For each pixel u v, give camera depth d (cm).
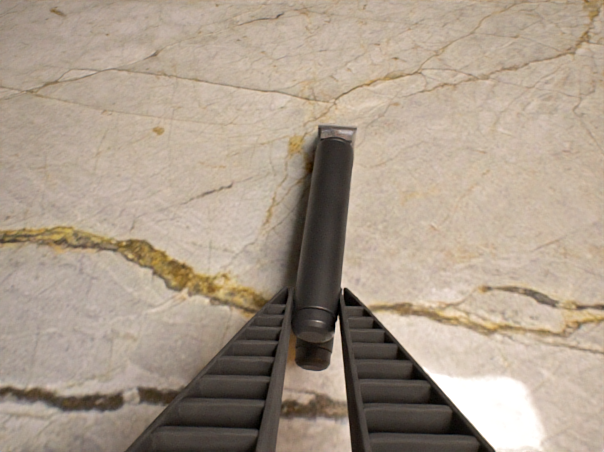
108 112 32.8
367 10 38.0
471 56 34.5
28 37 37.8
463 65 34.0
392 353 12.4
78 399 22.3
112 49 36.6
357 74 33.9
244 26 37.5
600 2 37.4
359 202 27.8
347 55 35.1
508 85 32.7
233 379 10.4
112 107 33.0
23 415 22.0
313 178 21.2
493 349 22.8
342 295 16.8
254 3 39.1
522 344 22.9
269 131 31.2
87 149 31.0
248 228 27.1
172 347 23.5
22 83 34.8
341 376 22.4
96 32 37.8
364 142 30.4
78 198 28.8
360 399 9.6
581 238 25.9
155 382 22.6
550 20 36.4
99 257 26.5
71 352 23.5
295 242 26.5
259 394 10.5
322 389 22.1
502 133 30.3
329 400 21.8
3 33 38.2
